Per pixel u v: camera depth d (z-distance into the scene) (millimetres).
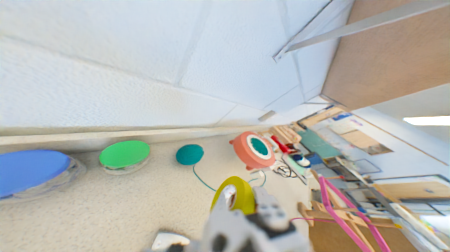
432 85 180
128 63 114
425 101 1895
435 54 143
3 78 89
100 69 110
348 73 294
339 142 3819
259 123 740
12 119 120
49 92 110
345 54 241
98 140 171
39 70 93
